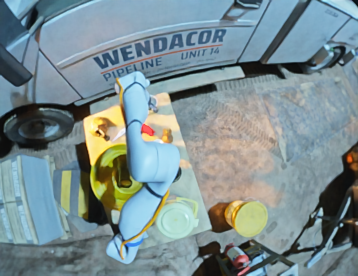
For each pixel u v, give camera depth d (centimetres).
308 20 81.3
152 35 85.8
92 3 51.3
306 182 175.6
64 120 139.9
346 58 146.5
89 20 59.9
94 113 140.3
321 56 131.7
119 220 47.6
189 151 177.9
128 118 45.5
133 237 46.1
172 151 40.5
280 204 169.8
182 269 127.9
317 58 139.1
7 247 131.1
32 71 42.3
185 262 134.1
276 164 178.7
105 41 78.0
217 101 189.9
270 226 164.6
